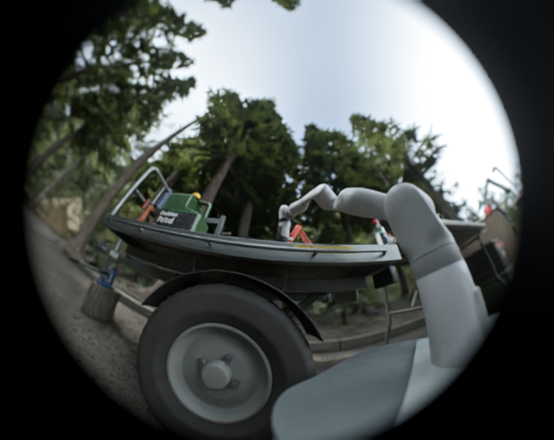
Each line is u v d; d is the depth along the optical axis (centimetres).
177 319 24.9
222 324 26.9
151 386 11.3
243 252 37.8
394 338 83.8
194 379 17.2
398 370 9.2
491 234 50.8
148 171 66.6
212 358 21.9
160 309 25.7
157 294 29.5
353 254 37.8
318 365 63.8
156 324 22.6
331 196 59.6
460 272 8.6
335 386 10.4
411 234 17.6
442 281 10.1
